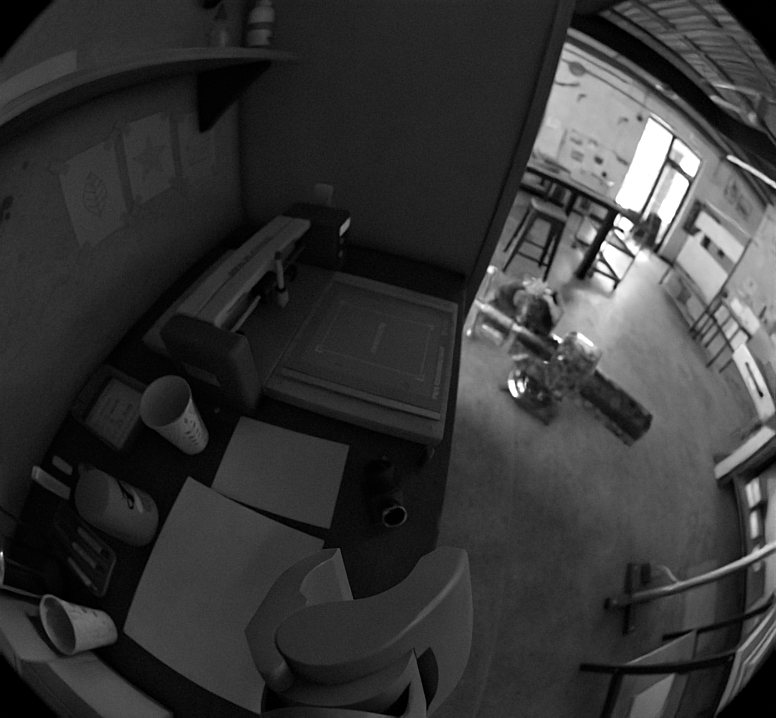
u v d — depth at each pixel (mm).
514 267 2553
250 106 559
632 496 1223
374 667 70
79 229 296
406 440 458
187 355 353
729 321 3062
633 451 1426
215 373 365
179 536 292
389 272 741
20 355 223
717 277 2188
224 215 724
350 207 747
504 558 1012
